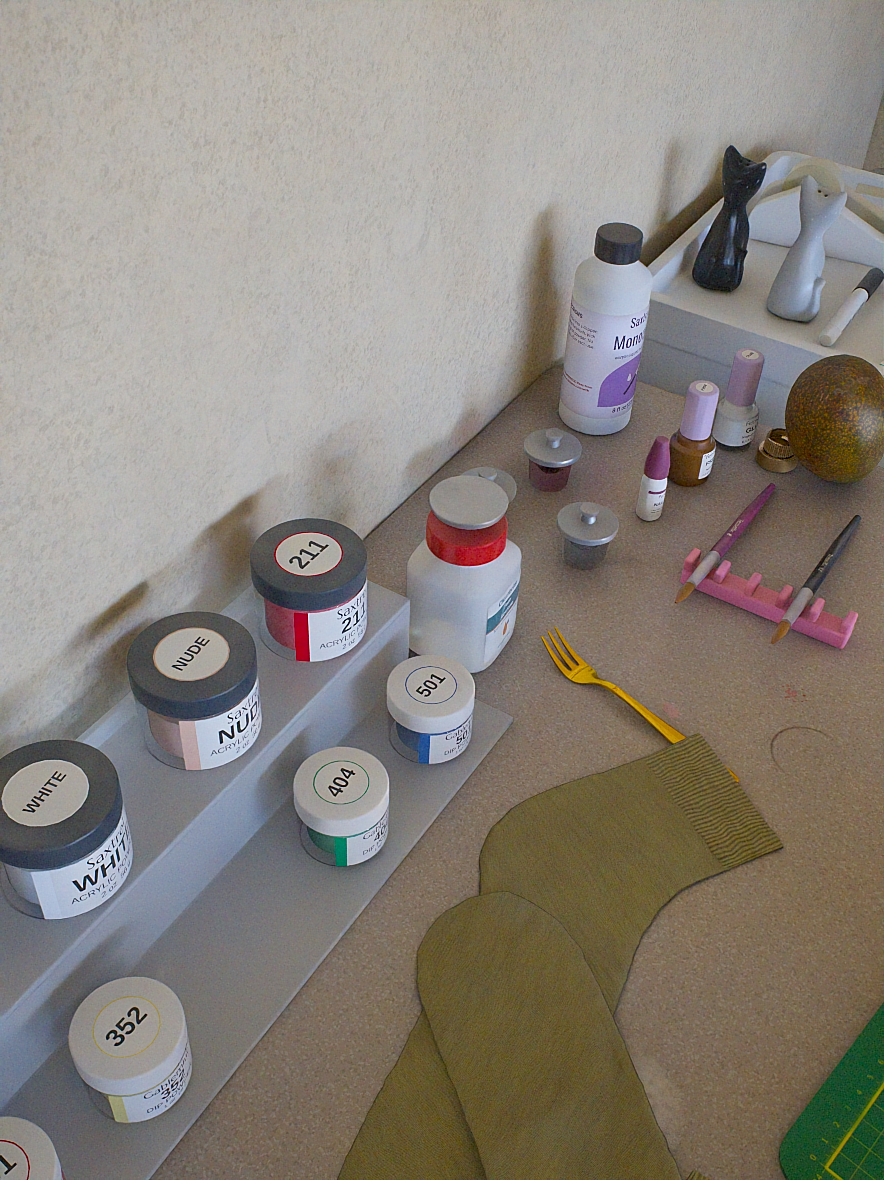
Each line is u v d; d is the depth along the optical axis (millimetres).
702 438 873
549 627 784
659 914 633
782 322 1045
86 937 550
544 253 915
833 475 877
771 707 741
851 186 1217
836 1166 540
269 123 588
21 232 485
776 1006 598
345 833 621
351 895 630
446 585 712
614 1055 573
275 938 610
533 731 720
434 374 837
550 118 838
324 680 663
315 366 706
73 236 509
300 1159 536
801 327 1040
